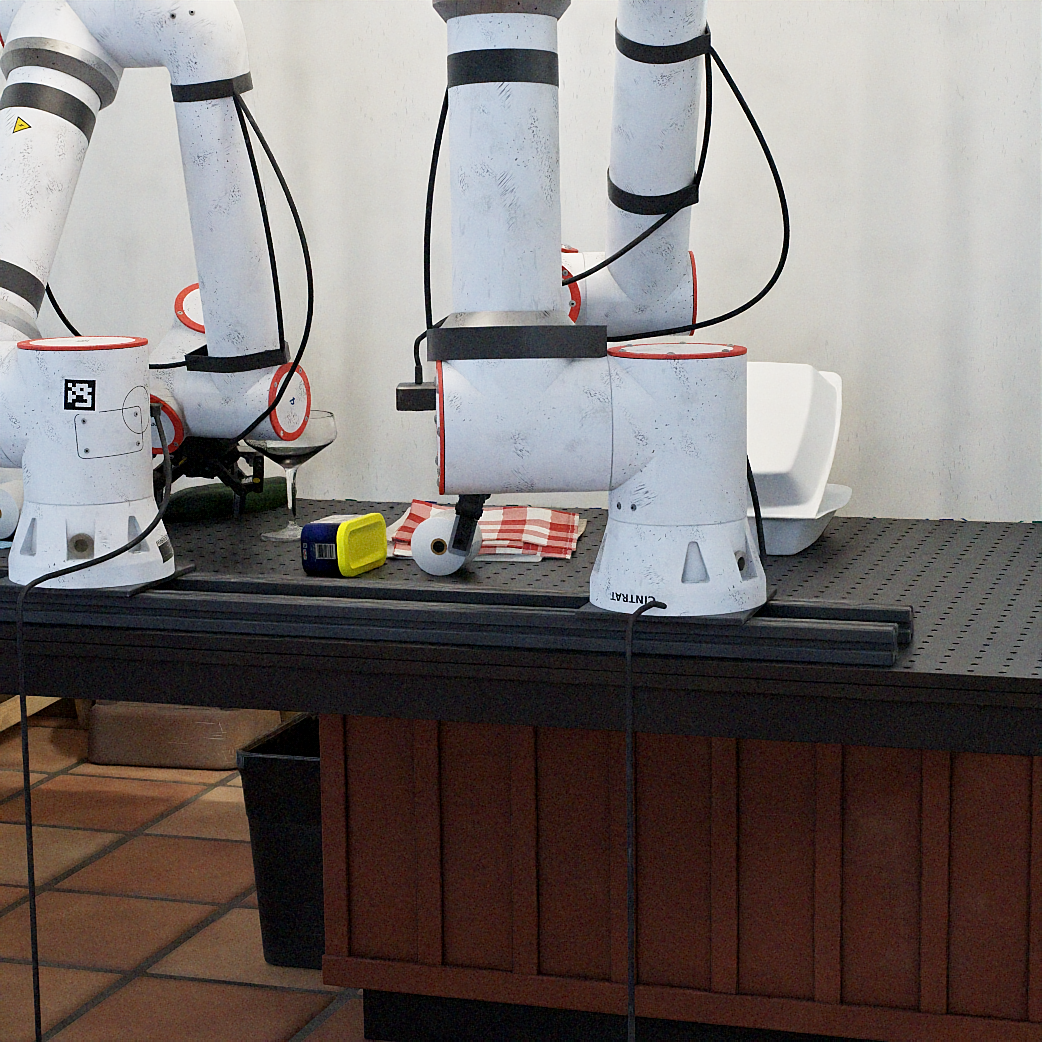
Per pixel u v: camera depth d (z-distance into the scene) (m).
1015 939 2.867
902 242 2.712
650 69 2.113
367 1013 3.201
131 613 2.199
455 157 2.037
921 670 1.982
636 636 2.062
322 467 2.950
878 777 2.889
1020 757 2.833
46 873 3.951
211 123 2.379
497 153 2.013
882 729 2.004
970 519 2.802
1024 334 2.686
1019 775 2.837
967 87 2.665
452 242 2.053
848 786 2.902
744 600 2.048
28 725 4.966
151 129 2.952
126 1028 3.259
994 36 2.649
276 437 2.477
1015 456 2.707
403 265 2.888
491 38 2.008
